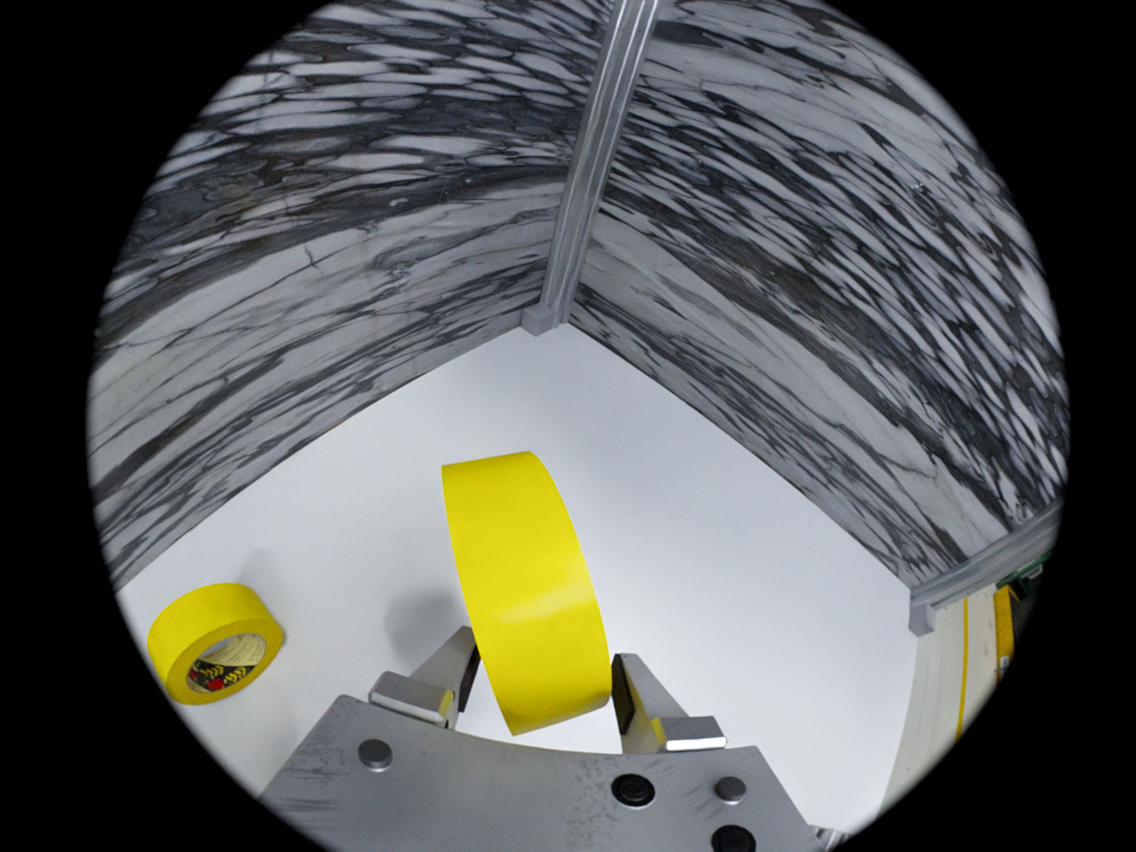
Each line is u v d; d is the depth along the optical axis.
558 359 0.537
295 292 0.236
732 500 0.441
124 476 0.145
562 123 0.333
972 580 0.281
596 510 0.390
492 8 0.166
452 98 0.221
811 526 0.442
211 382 0.204
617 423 0.480
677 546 0.382
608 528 0.379
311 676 0.206
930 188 0.189
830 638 0.332
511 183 0.352
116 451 0.133
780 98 0.235
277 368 0.262
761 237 0.344
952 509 0.311
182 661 0.104
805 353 0.382
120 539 0.148
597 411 0.486
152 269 0.115
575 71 0.280
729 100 0.268
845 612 0.359
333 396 0.344
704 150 0.322
